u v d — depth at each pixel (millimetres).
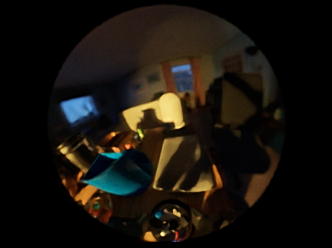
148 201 76
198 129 1365
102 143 286
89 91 1273
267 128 218
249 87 252
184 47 1207
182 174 75
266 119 184
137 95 2612
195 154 99
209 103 2522
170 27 492
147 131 354
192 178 65
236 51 577
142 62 1711
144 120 647
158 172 85
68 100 609
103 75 1342
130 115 648
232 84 343
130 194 73
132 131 314
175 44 1057
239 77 282
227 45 676
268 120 163
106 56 717
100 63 797
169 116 199
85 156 105
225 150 344
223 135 469
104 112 2026
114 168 55
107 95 2179
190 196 75
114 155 75
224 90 392
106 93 2114
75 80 611
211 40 741
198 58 1686
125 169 68
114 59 963
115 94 2561
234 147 331
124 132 341
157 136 290
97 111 1687
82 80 826
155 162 171
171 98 177
